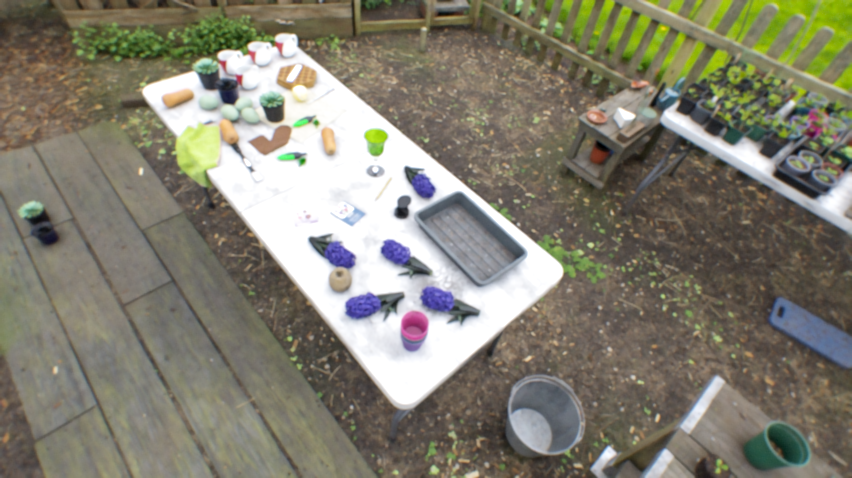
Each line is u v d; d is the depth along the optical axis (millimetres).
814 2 5364
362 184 1771
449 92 3527
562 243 2660
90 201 2517
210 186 1860
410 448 1876
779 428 1159
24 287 2159
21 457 1724
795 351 2351
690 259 2679
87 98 3069
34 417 1814
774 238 2857
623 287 2503
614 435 1992
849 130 2271
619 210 2878
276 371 2021
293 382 1997
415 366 1325
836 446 2058
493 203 2815
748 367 2268
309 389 1985
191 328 2109
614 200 2935
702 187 3099
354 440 1877
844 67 2525
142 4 3288
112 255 2314
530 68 3871
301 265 1507
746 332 2393
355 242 1589
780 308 2514
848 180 2087
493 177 2965
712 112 2181
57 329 2046
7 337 2003
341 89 2153
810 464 1200
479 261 1588
